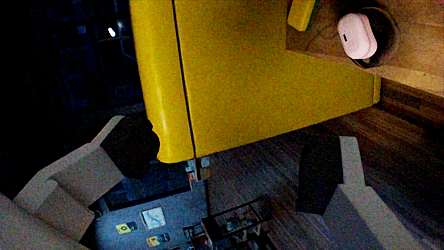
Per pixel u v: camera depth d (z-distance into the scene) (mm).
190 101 737
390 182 1181
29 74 3137
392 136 1133
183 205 5987
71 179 62
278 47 817
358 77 1037
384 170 1214
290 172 2238
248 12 741
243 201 3692
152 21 633
